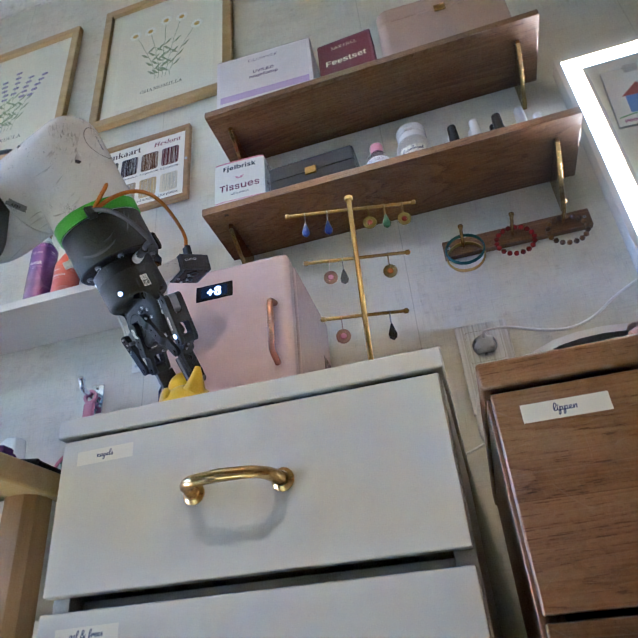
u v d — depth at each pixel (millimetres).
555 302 947
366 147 1228
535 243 972
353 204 1068
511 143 967
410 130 1056
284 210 1068
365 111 1209
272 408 539
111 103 1562
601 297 928
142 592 630
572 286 951
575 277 956
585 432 412
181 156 1382
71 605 530
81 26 1824
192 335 663
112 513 537
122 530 526
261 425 534
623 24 1177
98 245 661
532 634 539
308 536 475
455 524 447
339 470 493
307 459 506
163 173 1372
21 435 1142
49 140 670
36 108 1660
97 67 1685
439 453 475
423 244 1073
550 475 406
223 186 1115
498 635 563
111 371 1150
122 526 528
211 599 475
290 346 752
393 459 484
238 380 749
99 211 653
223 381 754
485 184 1048
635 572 366
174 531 511
